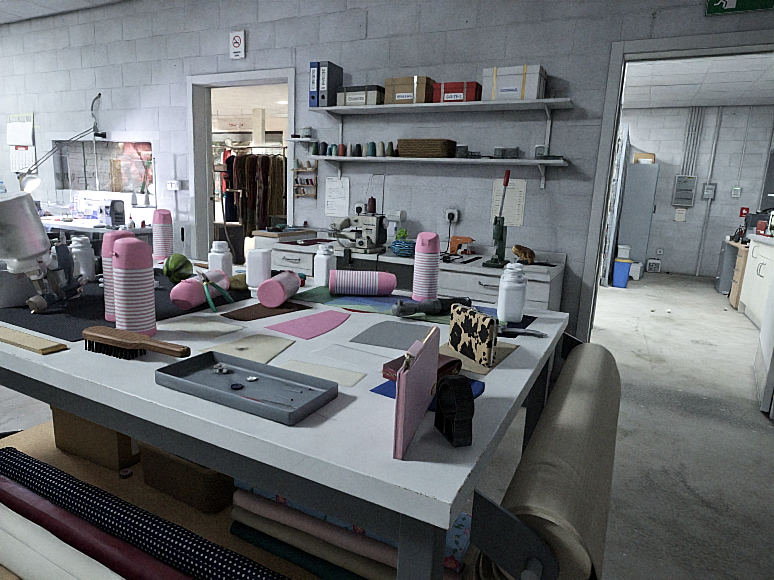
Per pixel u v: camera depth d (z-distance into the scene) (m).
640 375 3.463
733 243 6.270
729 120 7.939
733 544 1.778
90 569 1.140
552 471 0.632
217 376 0.771
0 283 1.083
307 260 3.332
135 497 1.567
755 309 4.928
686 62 5.612
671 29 2.691
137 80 4.606
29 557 1.181
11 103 5.567
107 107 4.850
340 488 0.551
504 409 0.710
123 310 0.919
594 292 3.188
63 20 4.955
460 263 2.872
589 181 2.988
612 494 2.044
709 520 1.906
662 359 3.841
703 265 8.395
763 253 4.927
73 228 4.419
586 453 0.700
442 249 3.464
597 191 2.965
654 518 1.902
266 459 0.597
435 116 3.363
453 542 1.159
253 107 11.510
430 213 3.483
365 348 0.951
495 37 3.111
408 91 3.188
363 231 3.207
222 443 0.628
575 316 3.141
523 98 2.869
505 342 1.032
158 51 4.432
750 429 2.705
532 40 3.016
